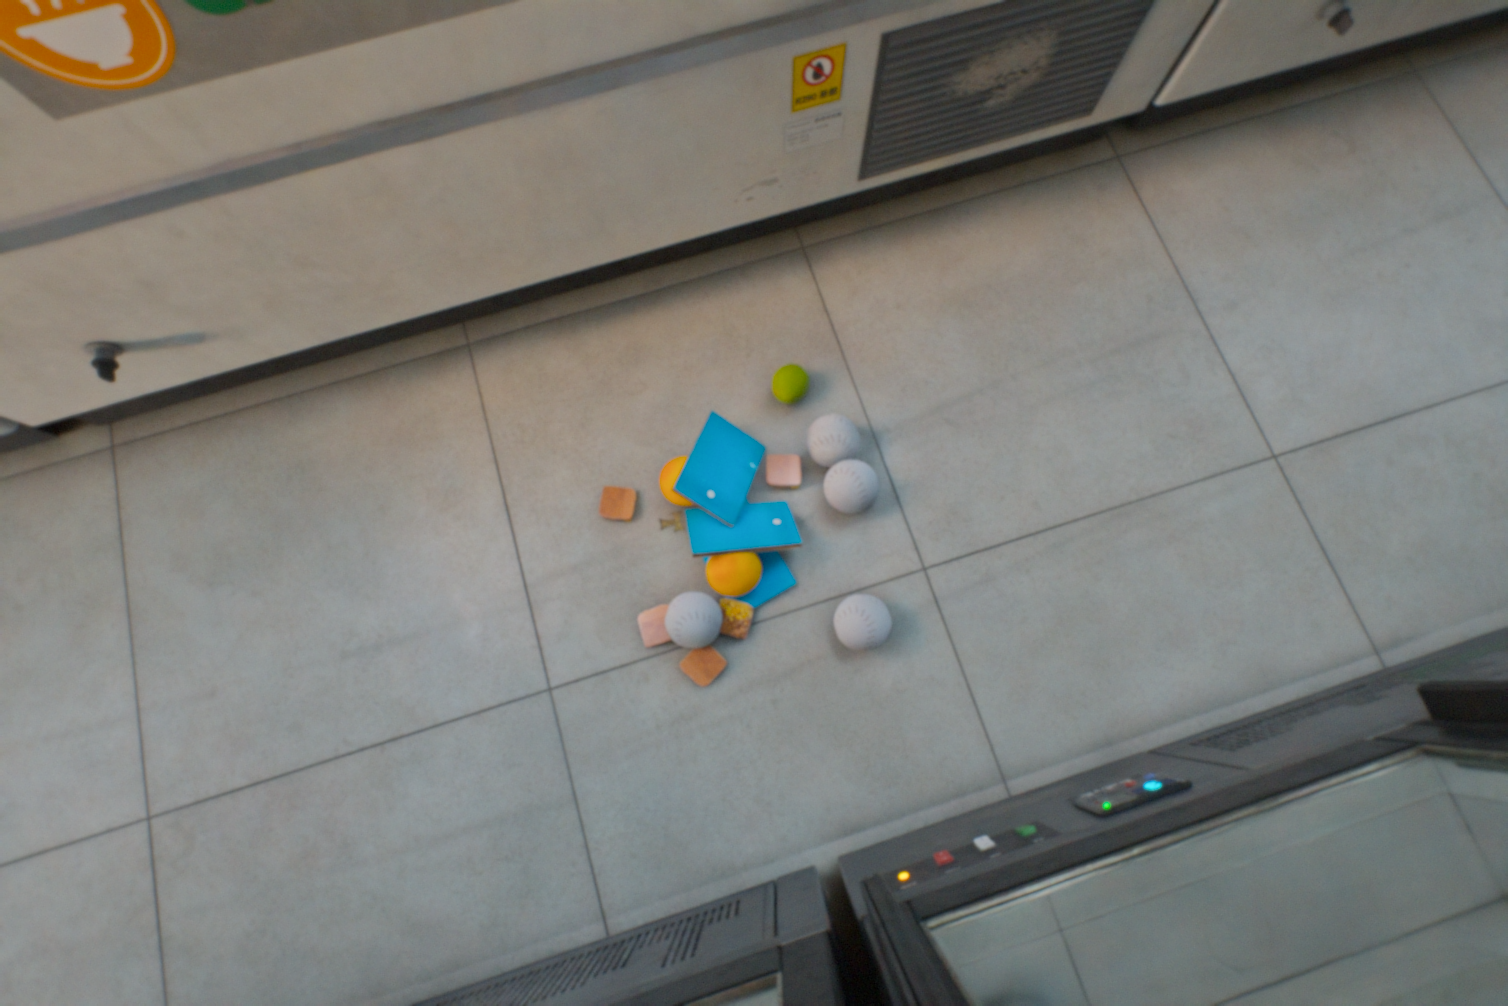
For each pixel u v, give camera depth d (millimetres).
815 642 1034
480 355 1153
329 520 1089
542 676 1027
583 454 1109
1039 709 1007
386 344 1160
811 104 905
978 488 1087
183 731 1015
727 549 979
